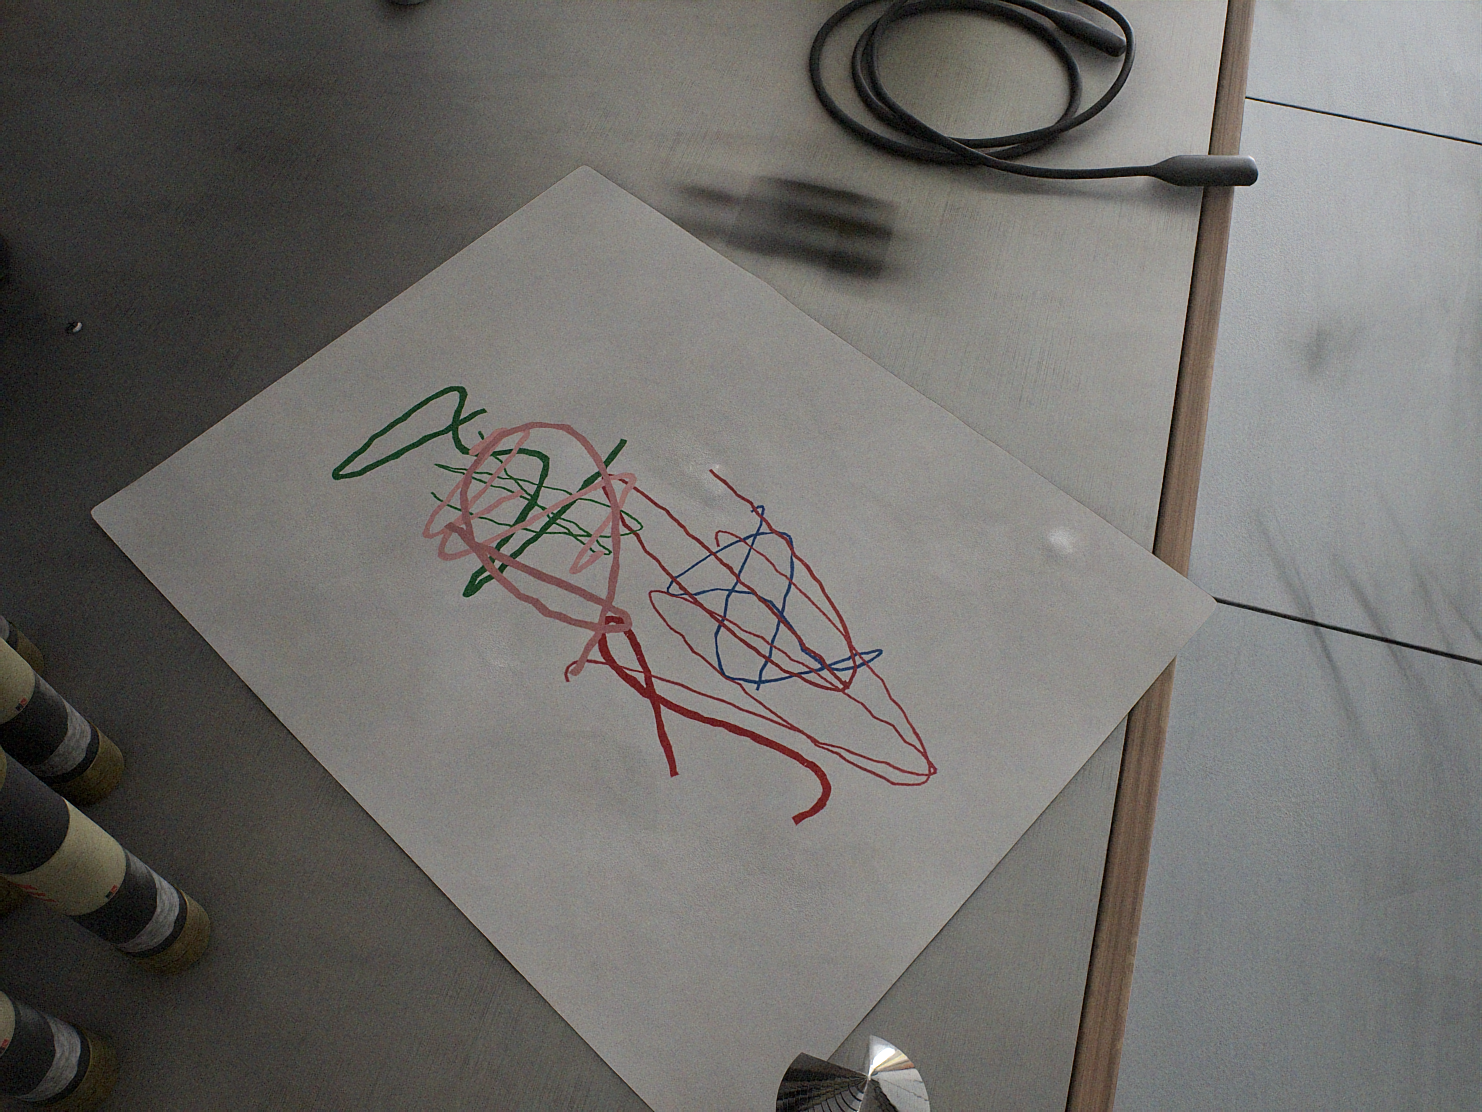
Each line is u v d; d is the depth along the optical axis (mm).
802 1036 326
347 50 528
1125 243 465
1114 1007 329
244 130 503
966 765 363
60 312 456
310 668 380
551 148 495
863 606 388
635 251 464
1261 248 1685
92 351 446
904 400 429
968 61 518
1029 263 461
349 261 466
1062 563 394
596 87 513
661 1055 324
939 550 399
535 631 386
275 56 527
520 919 341
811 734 368
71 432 428
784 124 500
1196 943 1224
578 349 442
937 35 527
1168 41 524
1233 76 512
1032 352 440
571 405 429
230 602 393
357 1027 329
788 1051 324
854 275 459
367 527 406
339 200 482
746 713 371
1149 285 455
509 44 527
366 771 364
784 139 495
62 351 446
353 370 439
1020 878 346
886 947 337
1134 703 372
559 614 389
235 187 487
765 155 491
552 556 400
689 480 414
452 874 348
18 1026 279
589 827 355
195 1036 328
